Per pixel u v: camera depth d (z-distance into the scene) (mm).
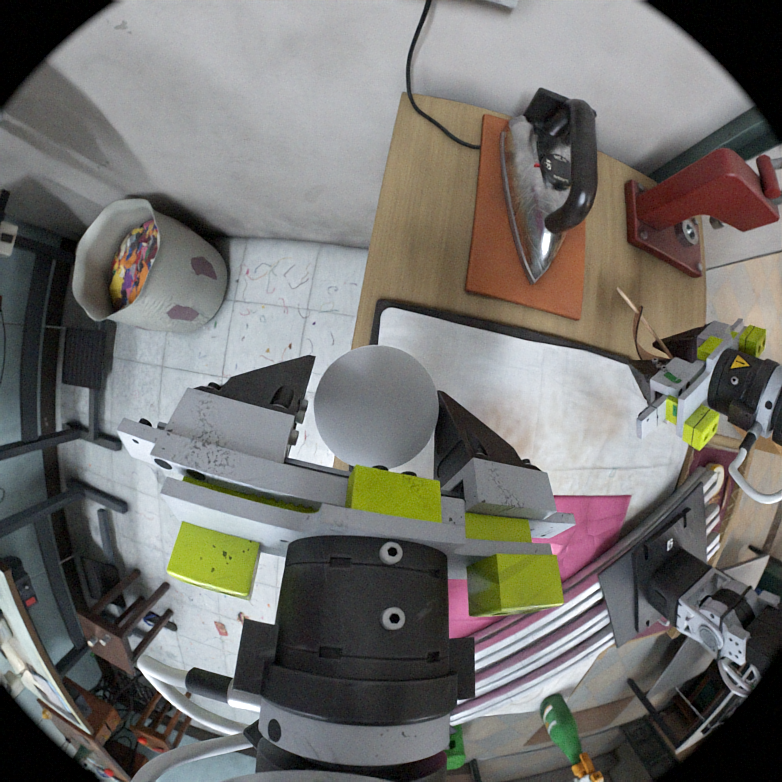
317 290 1138
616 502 369
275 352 1157
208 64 281
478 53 252
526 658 352
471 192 348
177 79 299
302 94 373
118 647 802
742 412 142
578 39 179
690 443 183
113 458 1194
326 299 1141
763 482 1249
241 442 98
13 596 469
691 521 317
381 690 55
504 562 94
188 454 88
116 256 817
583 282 347
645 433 205
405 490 94
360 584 75
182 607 1268
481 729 1386
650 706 1056
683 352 234
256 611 1265
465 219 352
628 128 284
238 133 477
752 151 165
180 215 894
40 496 1055
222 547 95
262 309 1142
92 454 1193
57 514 1170
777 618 117
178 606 1270
